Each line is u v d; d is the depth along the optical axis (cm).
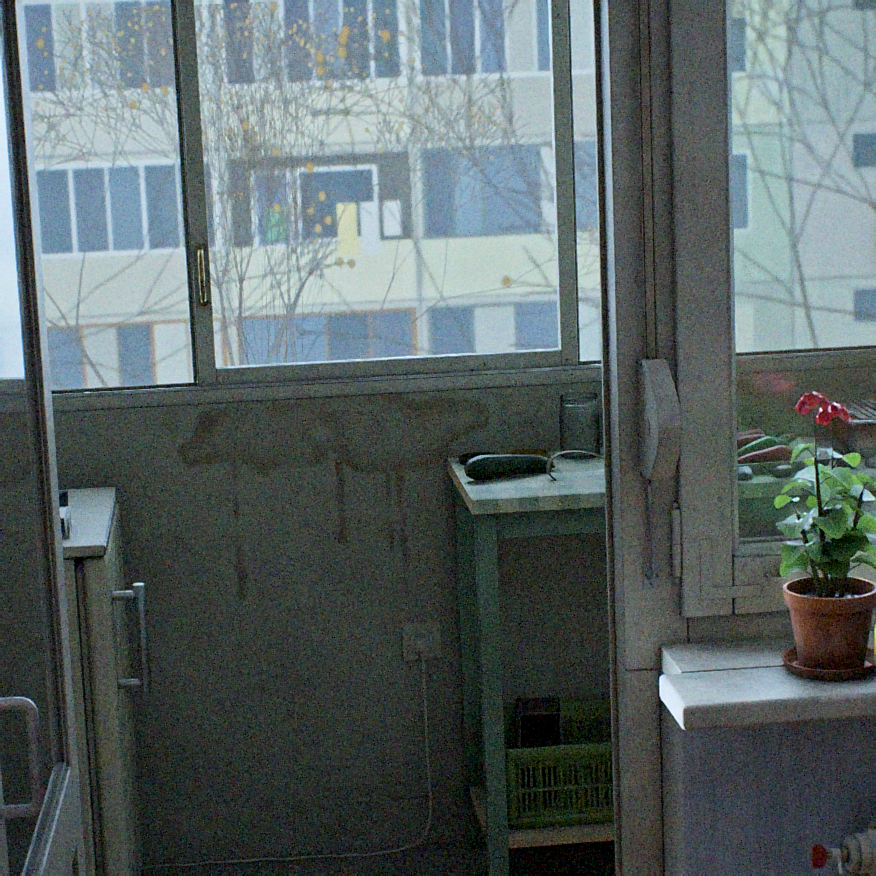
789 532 282.2
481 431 466.4
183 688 469.2
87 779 408.2
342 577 468.7
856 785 296.2
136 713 469.1
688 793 293.9
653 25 289.2
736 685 283.7
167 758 471.5
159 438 459.4
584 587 474.8
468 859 470.6
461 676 471.0
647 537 301.2
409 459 465.8
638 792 307.4
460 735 477.6
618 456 299.5
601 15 293.2
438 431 465.4
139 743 470.3
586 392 467.4
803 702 277.5
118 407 458.2
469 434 466.3
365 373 463.3
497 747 433.6
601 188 299.1
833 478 285.5
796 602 284.1
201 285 452.0
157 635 466.6
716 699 278.1
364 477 465.5
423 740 476.9
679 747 294.5
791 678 285.8
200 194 453.2
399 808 479.0
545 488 429.2
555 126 458.5
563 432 468.4
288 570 467.2
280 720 472.7
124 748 420.4
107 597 402.9
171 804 473.4
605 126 294.9
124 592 406.8
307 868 469.2
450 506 468.5
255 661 469.9
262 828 476.5
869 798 296.7
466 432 466.1
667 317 296.1
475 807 459.6
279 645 469.8
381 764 476.8
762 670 289.8
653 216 291.2
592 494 423.6
